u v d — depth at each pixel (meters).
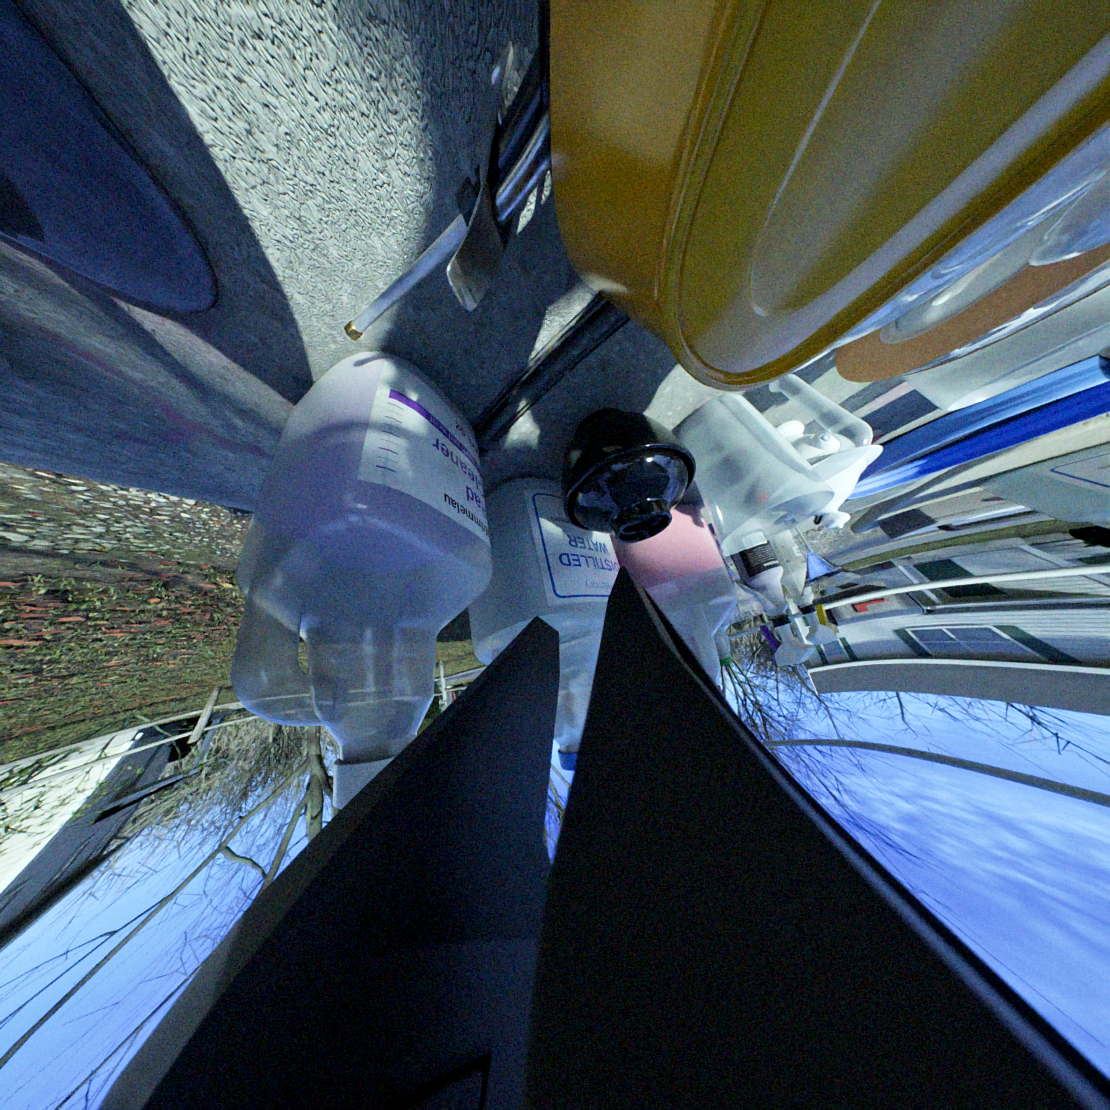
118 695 3.877
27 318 0.115
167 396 0.132
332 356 0.129
